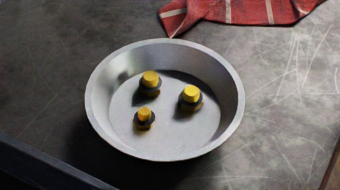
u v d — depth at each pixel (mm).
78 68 573
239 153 506
